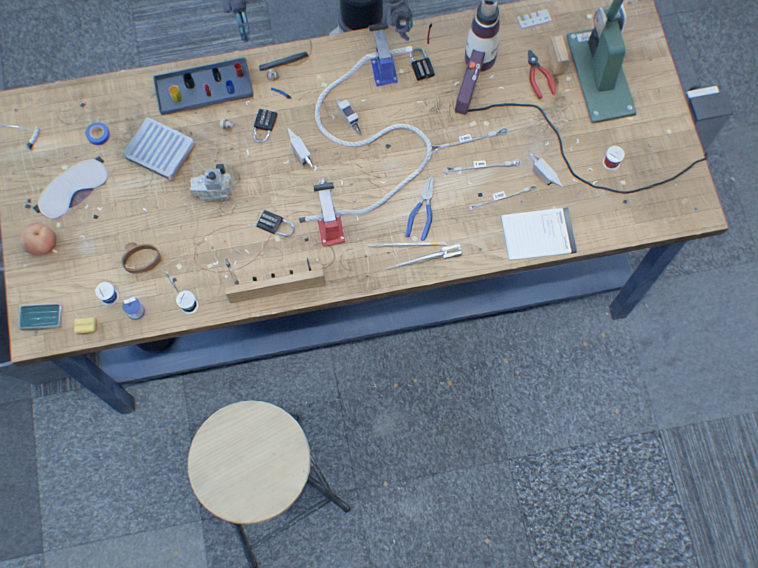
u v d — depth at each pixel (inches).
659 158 99.69
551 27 104.77
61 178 99.84
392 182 99.41
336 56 104.14
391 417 126.79
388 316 122.89
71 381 129.11
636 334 129.70
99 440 126.57
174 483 124.65
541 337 129.81
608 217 97.76
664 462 124.34
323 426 126.59
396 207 98.53
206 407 127.66
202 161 100.53
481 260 96.57
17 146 101.44
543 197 98.58
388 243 97.32
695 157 99.65
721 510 122.36
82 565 121.71
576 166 99.59
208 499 99.83
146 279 96.59
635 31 104.41
